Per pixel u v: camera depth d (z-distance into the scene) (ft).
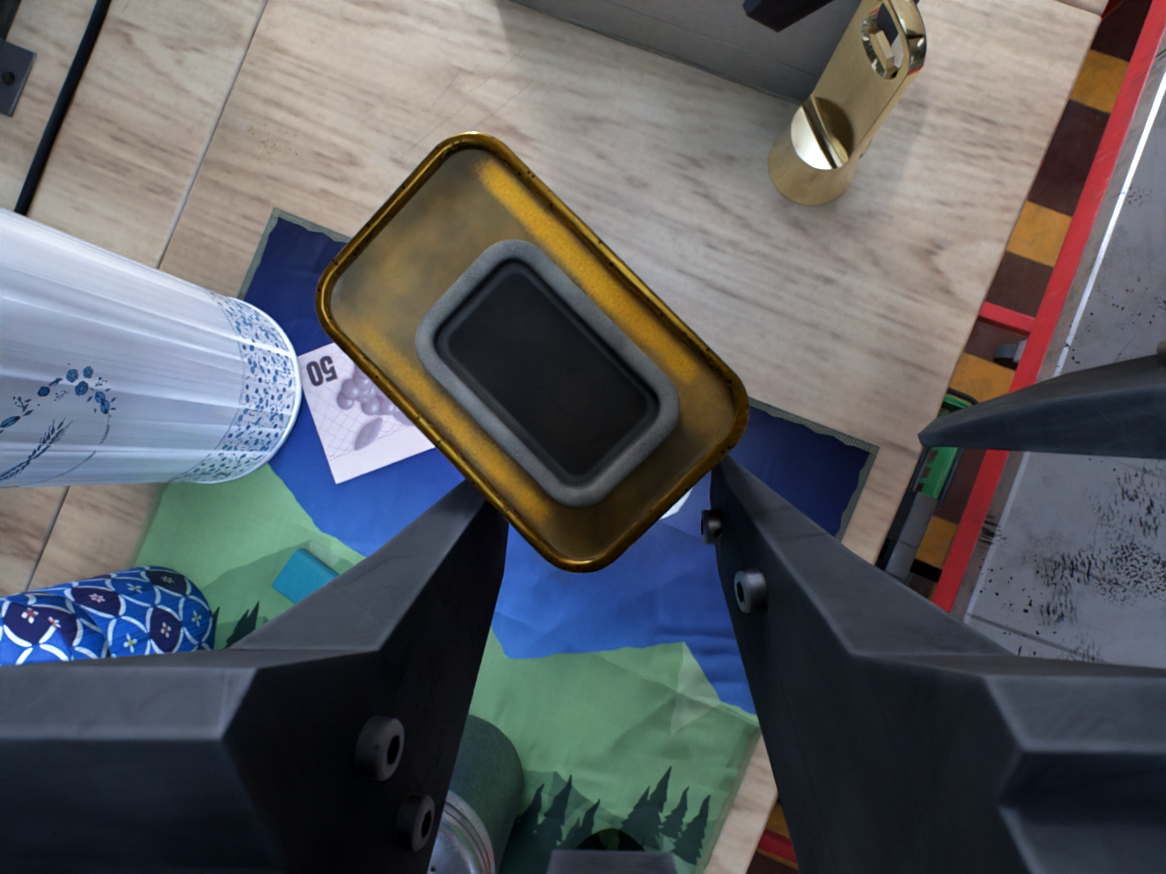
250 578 1.266
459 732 0.337
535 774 1.216
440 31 1.267
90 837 0.182
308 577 1.215
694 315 1.218
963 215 1.186
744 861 1.188
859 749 0.233
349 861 0.231
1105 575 0.999
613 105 1.238
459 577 0.320
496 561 0.378
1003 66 1.187
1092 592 1.000
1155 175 1.007
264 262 1.279
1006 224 1.180
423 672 0.284
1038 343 1.099
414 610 0.270
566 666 1.217
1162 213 1.005
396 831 0.266
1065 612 1.002
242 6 1.298
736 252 1.215
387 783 0.257
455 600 0.317
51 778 0.168
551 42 1.250
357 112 1.275
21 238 0.740
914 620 0.249
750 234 1.213
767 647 0.317
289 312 1.273
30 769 0.166
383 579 0.283
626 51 1.239
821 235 1.204
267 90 1.290
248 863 0.186
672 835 1.195
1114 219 1.012
